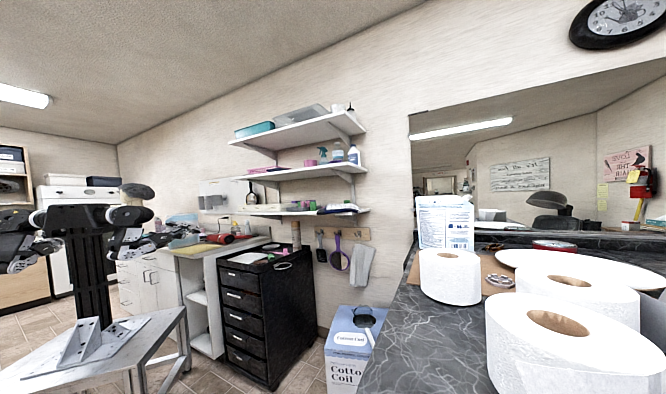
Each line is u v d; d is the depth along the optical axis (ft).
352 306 3.392
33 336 4.468
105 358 2.261
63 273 6.259
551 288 0.798
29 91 4.499
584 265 1.571
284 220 4.337
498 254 1.824
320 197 3.856
